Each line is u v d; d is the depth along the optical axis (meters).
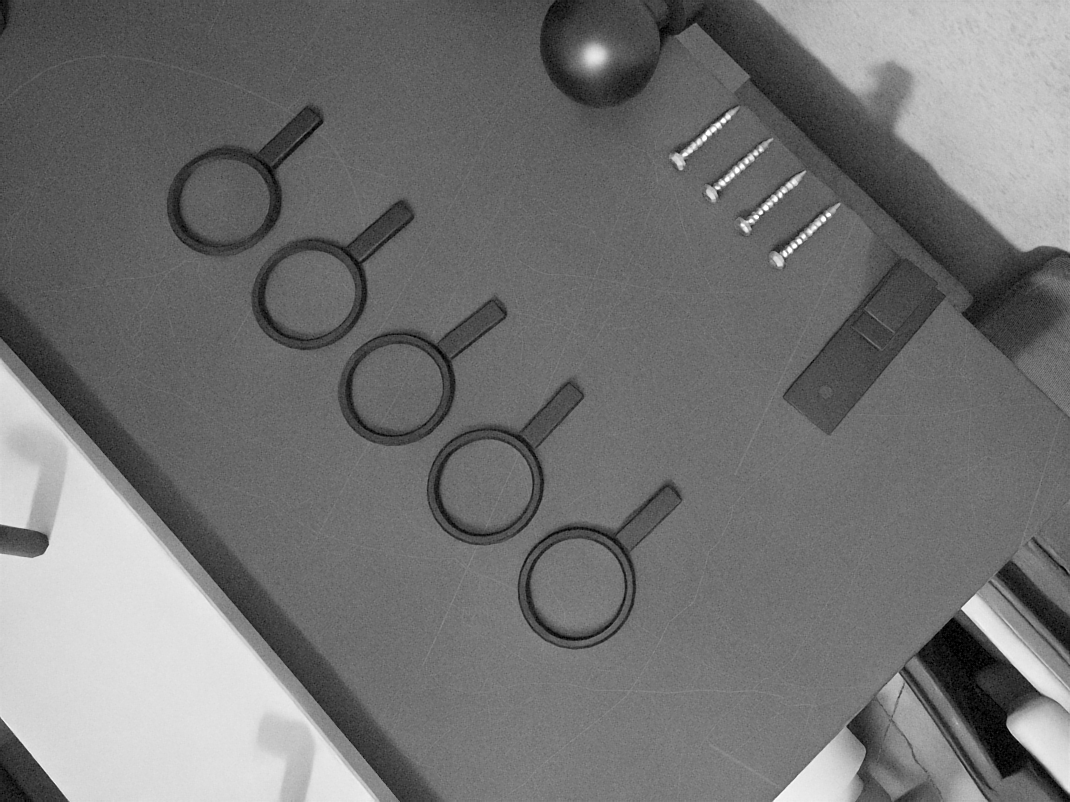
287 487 0.382
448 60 0.411
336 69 0.412
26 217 0.402
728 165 0.402
